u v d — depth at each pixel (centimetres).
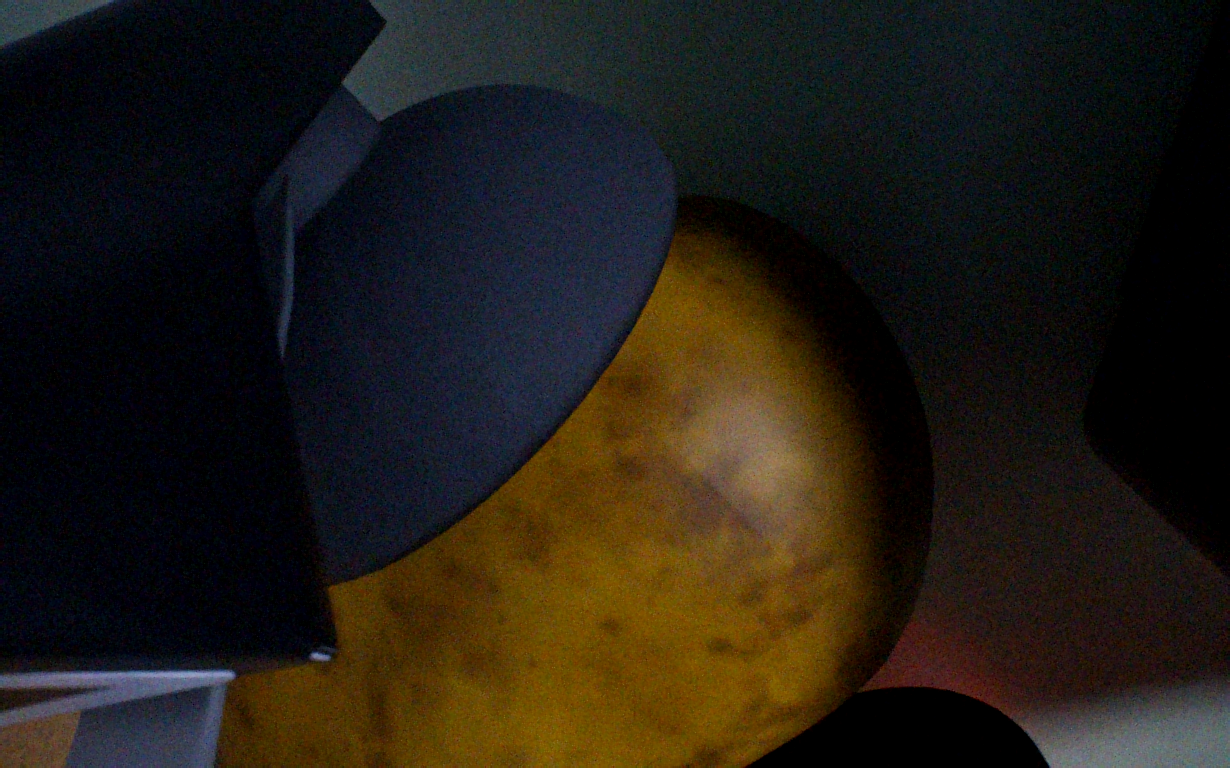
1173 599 10.3
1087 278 9.2
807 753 8.3
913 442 5.6
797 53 9.2
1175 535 10.0
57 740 10.4
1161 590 10.3
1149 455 7.1
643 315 5.0
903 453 5.5
